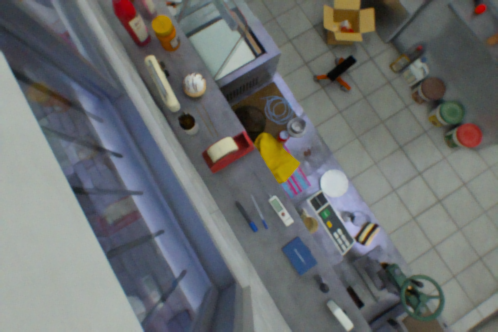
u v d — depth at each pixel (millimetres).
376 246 1463
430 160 2442
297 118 1511
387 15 2407
